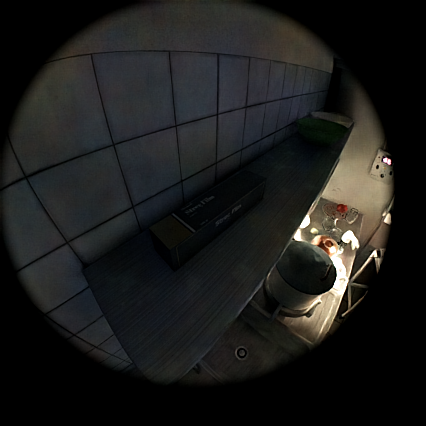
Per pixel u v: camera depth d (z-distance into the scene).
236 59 0.444
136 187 0.384
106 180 0.329
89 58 0.228
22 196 0.234
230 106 0.504
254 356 0.954
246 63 0.478
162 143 0.388
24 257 0.261
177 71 0.342
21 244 0.252
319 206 1.707
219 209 0.386
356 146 1.395
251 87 0.541
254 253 0.375
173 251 0.314
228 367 0.914
